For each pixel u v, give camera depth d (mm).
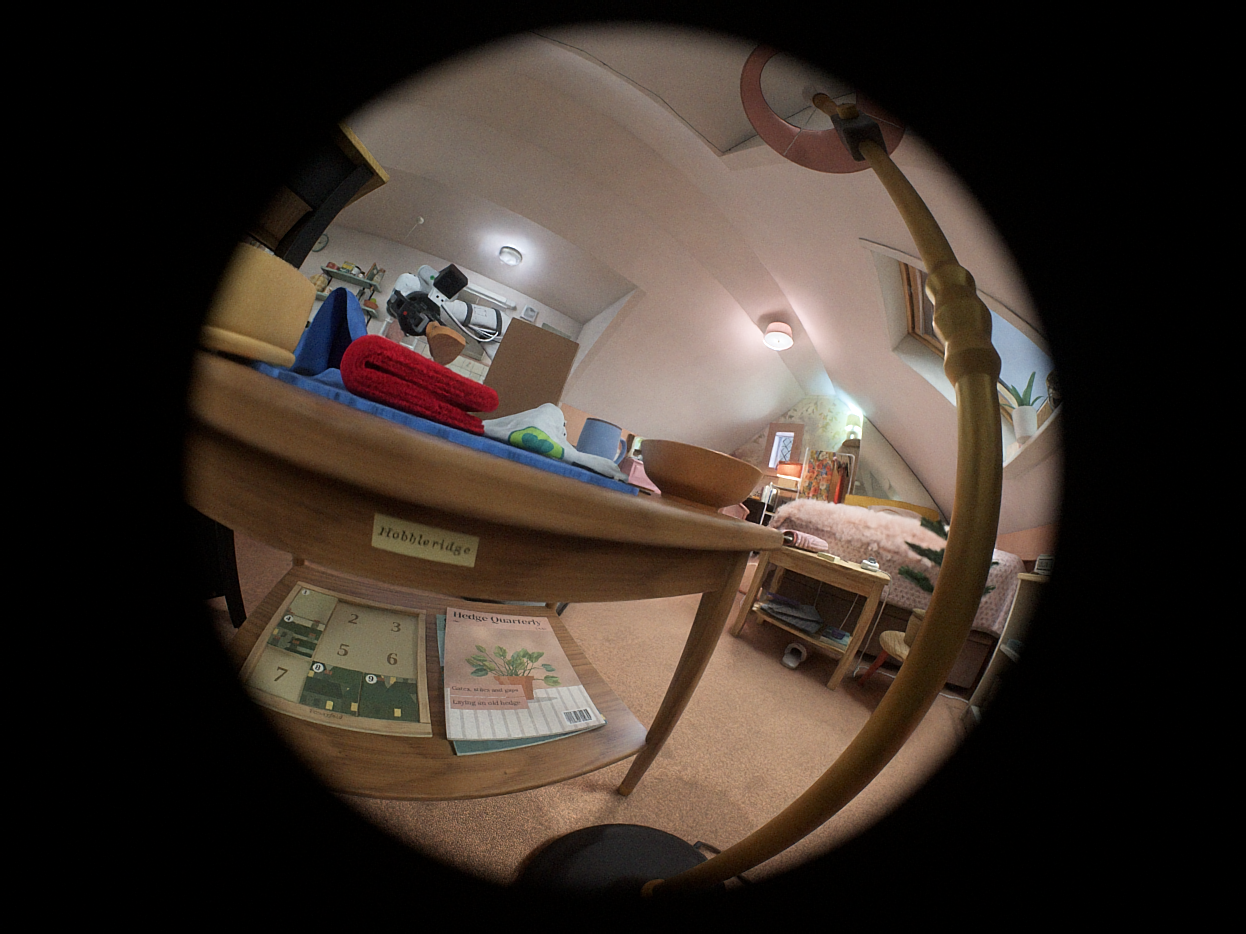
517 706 239
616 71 331
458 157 868
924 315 684
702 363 2832
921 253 71
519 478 88
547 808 166
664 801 209
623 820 165
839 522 988
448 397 136
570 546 142
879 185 280
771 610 919
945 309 60
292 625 131
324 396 66
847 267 818
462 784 104
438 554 102
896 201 74
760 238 1286
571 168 1162
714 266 1883
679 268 1940
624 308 2214
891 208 318
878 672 579
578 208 1436
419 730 137
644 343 2549
